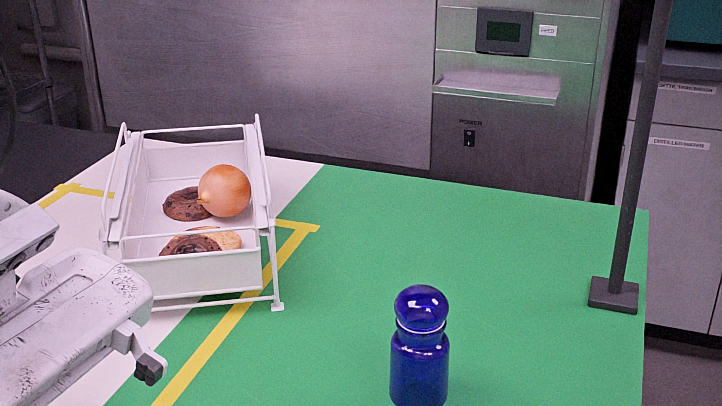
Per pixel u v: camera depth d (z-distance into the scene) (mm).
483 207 1246
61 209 1245
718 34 1970
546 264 1095
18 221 524
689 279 2214
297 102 1643
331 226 1193
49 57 3333
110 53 1744
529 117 1484
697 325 2267
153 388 869
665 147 2074
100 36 1733
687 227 2149
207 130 1749
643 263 1096
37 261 1107
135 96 1773
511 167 1540
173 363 907
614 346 932
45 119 3082
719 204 2093
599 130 1950
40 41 2689
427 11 1467
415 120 1572
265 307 1006
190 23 1644
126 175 1058
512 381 878
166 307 970
